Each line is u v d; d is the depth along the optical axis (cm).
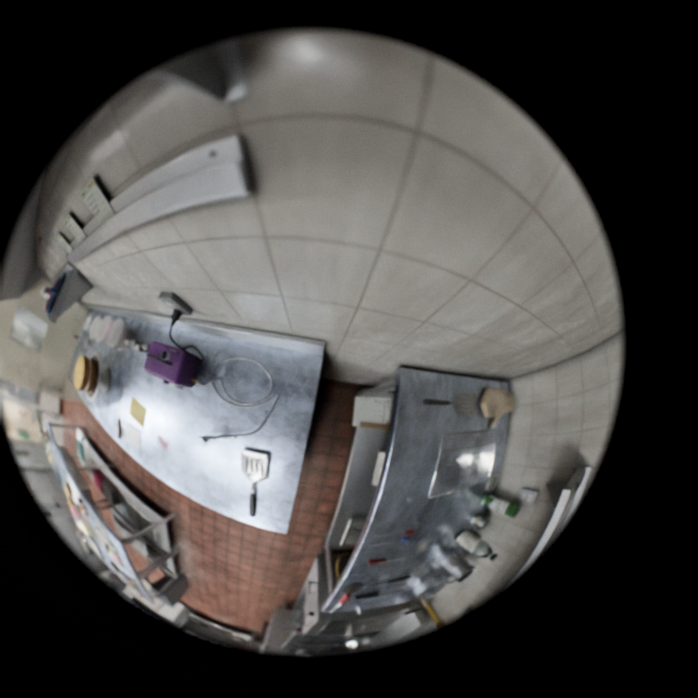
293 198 15.3
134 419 54.9
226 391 60.4
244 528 100.9
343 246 20.9
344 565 65.2
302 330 51.2
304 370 62.4
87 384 43.5
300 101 5.0
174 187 11.1
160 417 56.3
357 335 47.0
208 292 38.6
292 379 61.4
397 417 55.4
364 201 14.2
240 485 48.4
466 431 50.4
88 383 44.1
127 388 60.2
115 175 6.8
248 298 38.7
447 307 26.3
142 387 60.6
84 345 70.6
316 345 54.9
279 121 7.0
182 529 90.9
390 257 20.6
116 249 22.0
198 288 37.3
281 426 56.1
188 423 56.0
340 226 18.0
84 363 43.1
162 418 56.2
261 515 44.0
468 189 8.2
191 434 54.6
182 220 18.1
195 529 93.9
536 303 14.1
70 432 107.3
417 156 7.8
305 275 28.2
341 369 91.8
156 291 41.4
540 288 11.3
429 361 55.0
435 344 41.5
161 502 101.6
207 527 97.2
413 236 16.4
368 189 12.7
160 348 53.4
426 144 6.3
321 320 42.9
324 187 13.6
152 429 54.2
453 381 58.1
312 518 106.9
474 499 37.0
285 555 88.7
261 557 86.1
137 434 52.5
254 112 5.9
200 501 44.5
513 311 19.2
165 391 60.2
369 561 32.4
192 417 56.9
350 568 31.7
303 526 103.6
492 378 59.8
